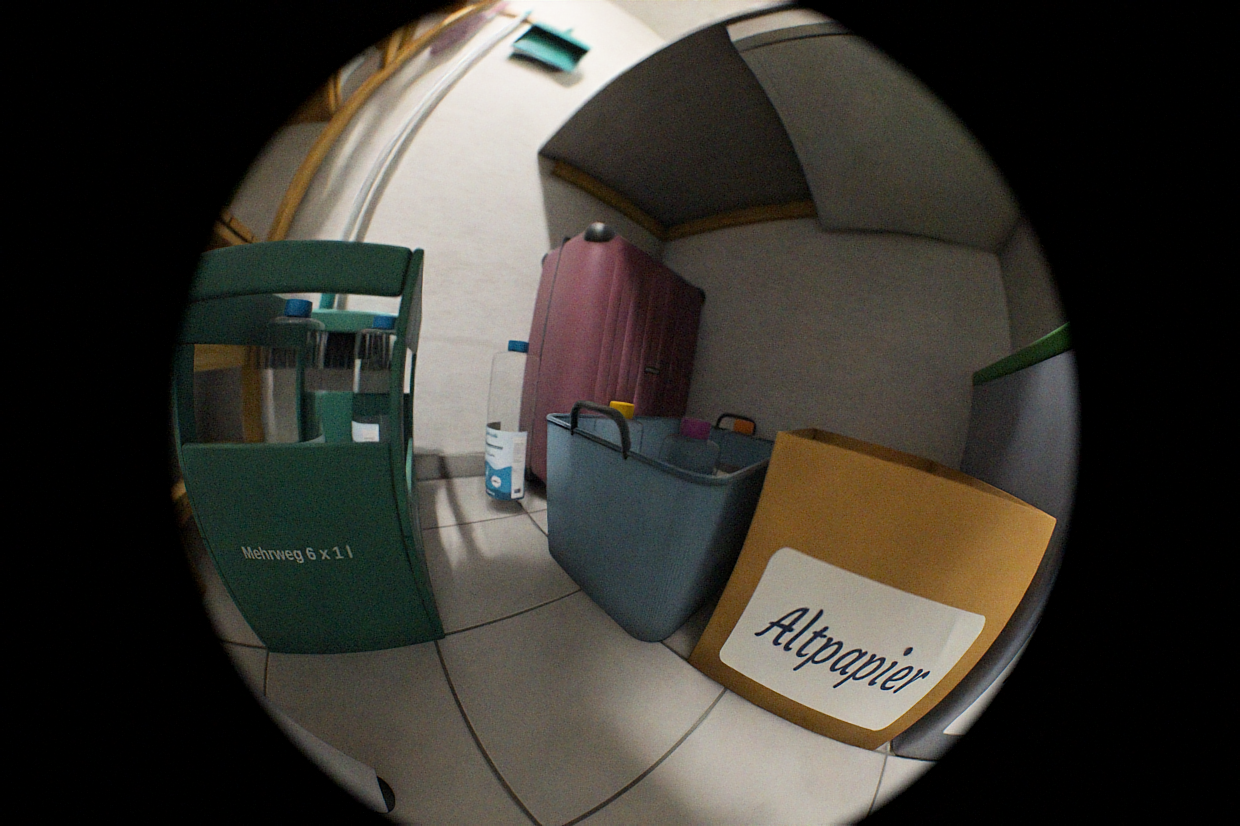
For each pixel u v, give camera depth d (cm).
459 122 24.2
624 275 40.0
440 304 40.6
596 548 24.6
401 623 12.7
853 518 11.0
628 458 20.5
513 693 12.9
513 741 8.5
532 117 34.0
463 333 45.8
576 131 33.3
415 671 11.0
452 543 30.1
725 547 22.6
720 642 16.6
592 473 24.1
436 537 30.1
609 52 29.5
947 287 20.7
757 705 12.7
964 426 21.8
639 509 19.9
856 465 11.1
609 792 5.6
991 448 8.6
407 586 13.4
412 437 33.2
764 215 49.3
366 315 24.3
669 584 18.6
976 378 12.2
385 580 12.1
